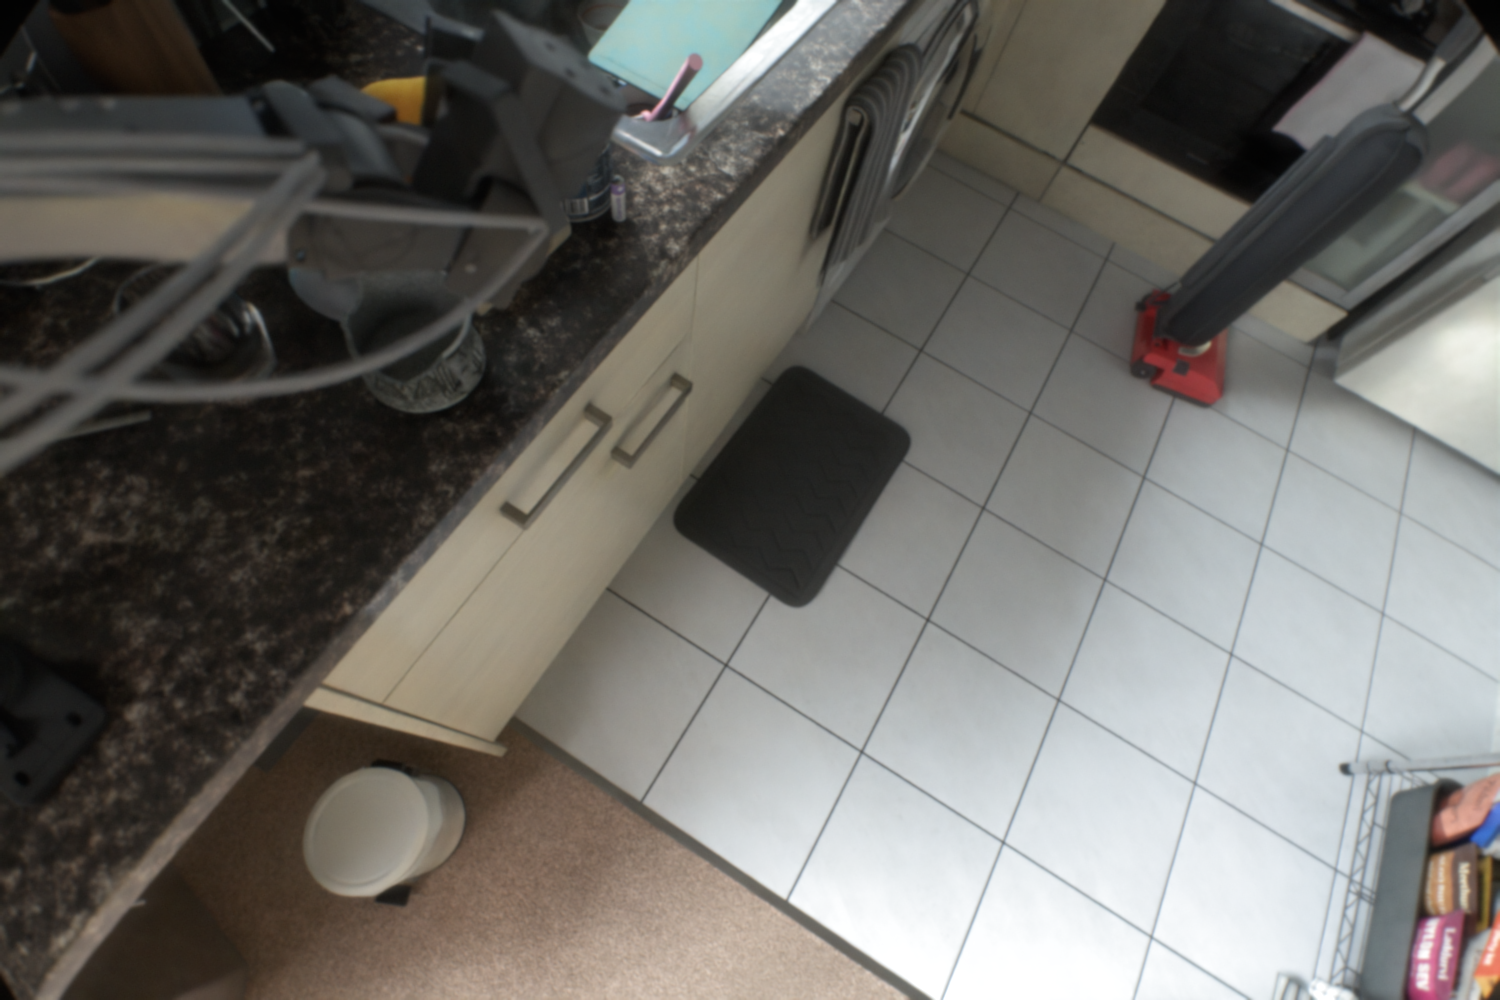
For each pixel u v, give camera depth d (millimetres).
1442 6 1329
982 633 1562
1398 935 1233
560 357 653
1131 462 1798
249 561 544
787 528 1593
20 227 243
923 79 1255
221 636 520
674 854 1310
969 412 1797
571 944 1233
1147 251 2082
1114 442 1817
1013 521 1685
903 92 1072
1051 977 1306
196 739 491
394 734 1332
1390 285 1851
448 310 622
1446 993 1076
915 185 2107
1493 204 1554
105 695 494
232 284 245
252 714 501
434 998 1177
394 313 617
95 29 563
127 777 476
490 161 340
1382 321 1873
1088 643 1583
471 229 374
